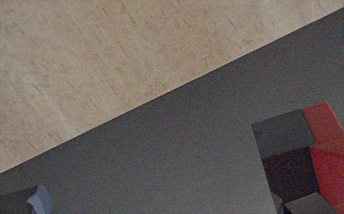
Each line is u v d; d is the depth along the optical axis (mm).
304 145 122
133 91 350
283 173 124
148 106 474
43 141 360
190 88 468
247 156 410
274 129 130
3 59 325
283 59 449
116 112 357
